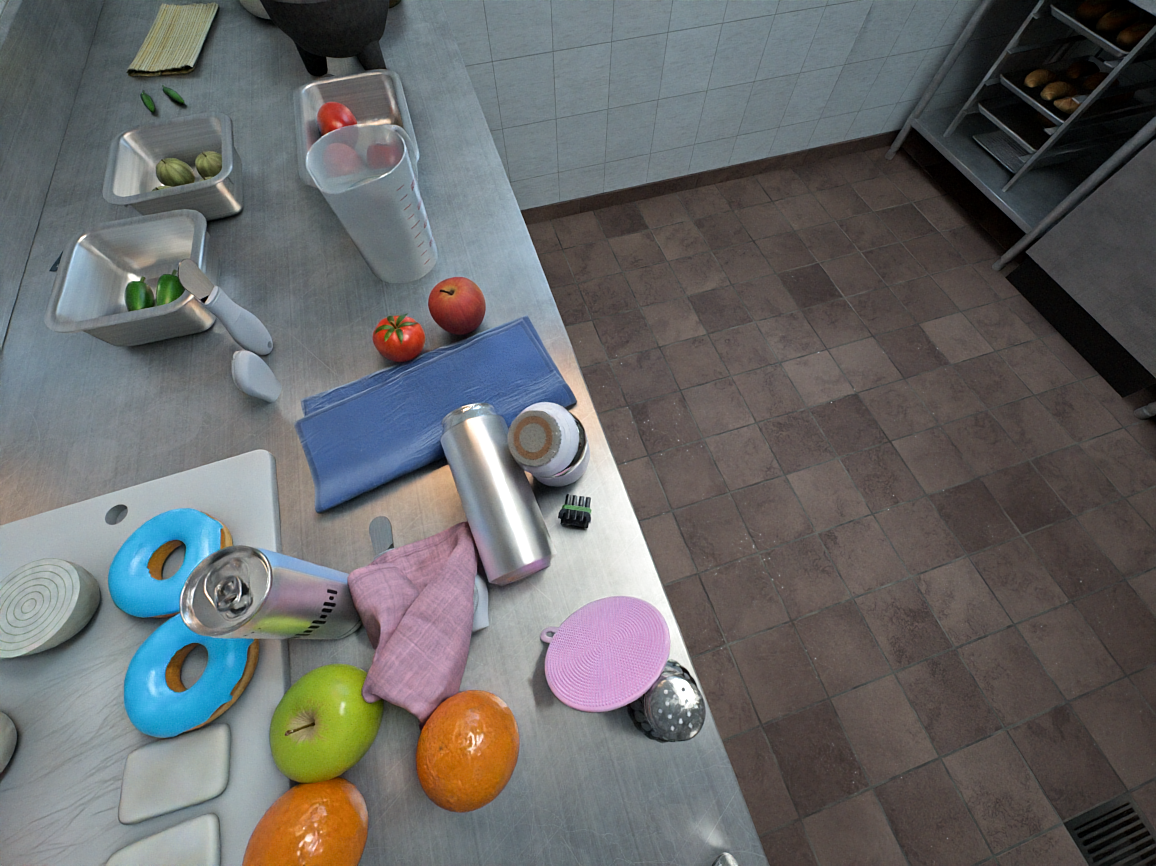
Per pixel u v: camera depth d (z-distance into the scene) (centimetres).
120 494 45.4
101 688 37.9
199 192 59.5
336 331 55.8
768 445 147.8
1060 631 123.3
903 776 109.3
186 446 49.0
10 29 68.5
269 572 28.3
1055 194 173.8
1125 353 151.7
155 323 51.5
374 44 76.1
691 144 184.3
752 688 117.4
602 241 188.4
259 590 28.3
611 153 176.9
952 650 121.3
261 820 30.5
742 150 194.5
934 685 117.7
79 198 66.4
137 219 55.1
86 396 51.7
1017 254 173.4
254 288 58.8
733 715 114.7
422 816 35.2
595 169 180.9
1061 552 132.6
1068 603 126.6
